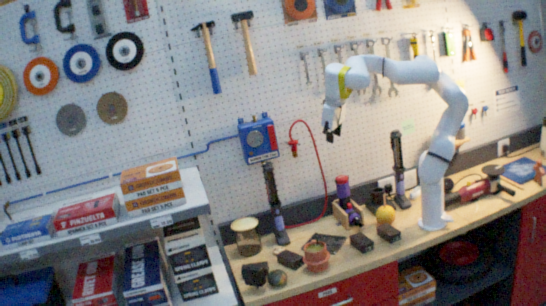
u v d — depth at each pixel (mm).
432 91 2005
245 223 1803
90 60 1557
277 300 1547
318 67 1830
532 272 1946
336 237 1796
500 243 2000
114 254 1681
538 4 2049
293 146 1820
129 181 1398
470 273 1891
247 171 1876
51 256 1748
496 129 2178
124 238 1816
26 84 1510
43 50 1519
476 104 2096
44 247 1328
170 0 1602
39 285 1440
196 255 1526
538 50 2102
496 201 1798
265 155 1810
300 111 1863
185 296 1562
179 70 1688
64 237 1356
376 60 1538
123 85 1646
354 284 1620
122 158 1723
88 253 1791
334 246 1735
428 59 1494
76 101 1611
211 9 1653
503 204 1759
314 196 1992
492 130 2171
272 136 1771
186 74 1700
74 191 1704
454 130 1558
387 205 1925
